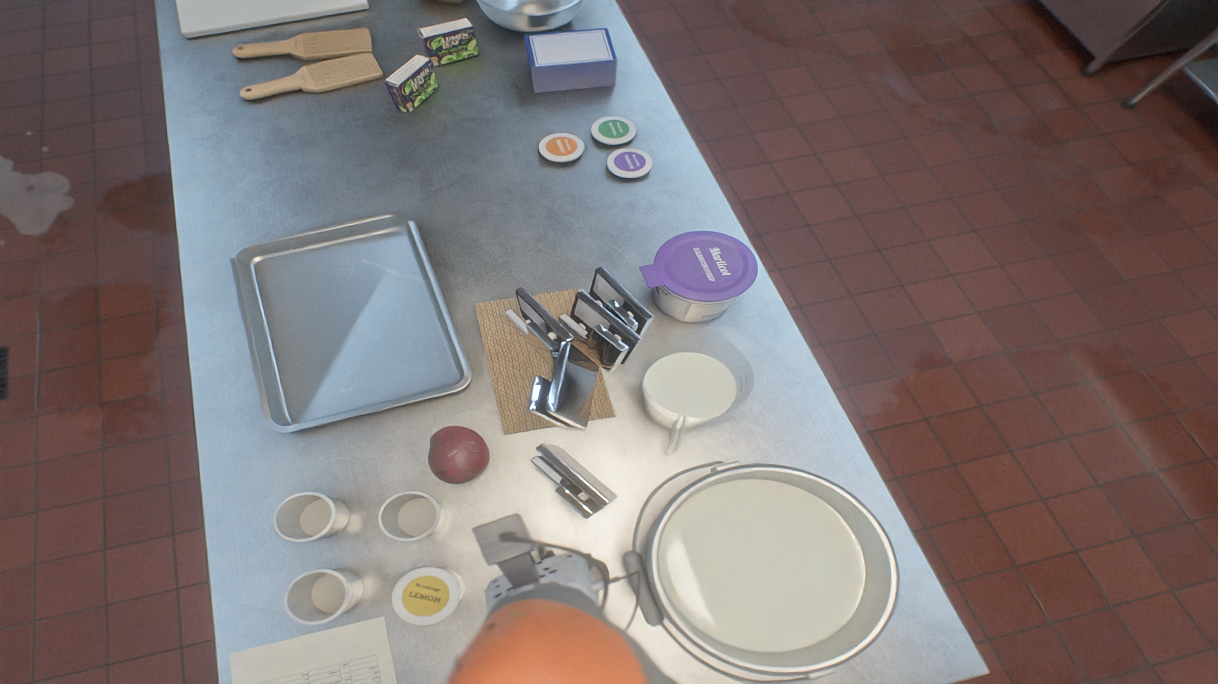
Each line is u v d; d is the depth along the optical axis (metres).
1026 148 2.122
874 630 0.565
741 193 2.038
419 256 0.938
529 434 0.836
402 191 1.008
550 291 0.929
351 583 0.717
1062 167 2.087
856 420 1.710
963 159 2.101
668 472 0.814
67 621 1.493
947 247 1.950
